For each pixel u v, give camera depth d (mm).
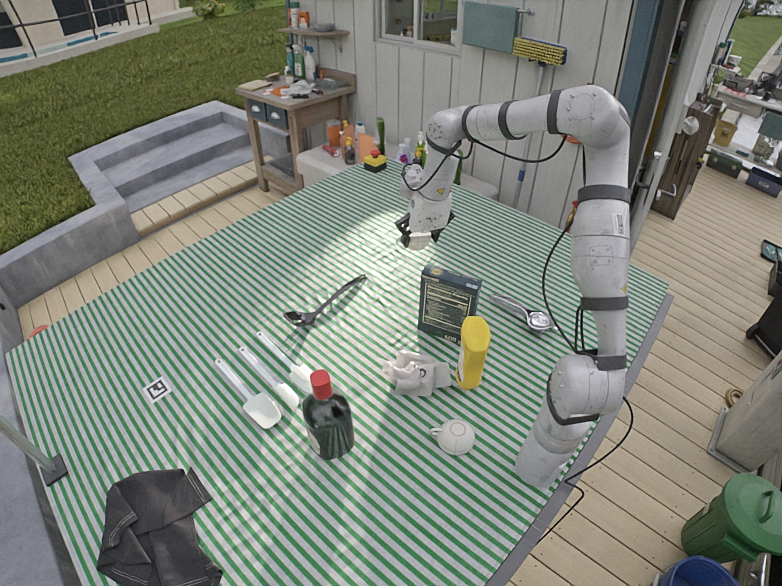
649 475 1619
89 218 2631
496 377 986
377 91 2713
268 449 852
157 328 1108
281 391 947
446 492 782
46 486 740
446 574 662
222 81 5055
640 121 1844
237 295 1207
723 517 1148
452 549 697
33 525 1129
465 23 1918
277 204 1582
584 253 596
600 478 1637
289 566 672
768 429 1401
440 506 760
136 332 1096
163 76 5668
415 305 1170
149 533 689
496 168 2361
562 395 598
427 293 1009
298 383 971
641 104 1734
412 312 1151
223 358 1033
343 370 1008
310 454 845
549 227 1456
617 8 1442
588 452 831
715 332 2234
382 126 2447
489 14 1803
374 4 2353
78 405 907
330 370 1008
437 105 2430
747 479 1178
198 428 883
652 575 1297
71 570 1102
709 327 2267
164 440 855
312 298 1195
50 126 4447
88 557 643
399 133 2771
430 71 2333
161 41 8998
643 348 1039
